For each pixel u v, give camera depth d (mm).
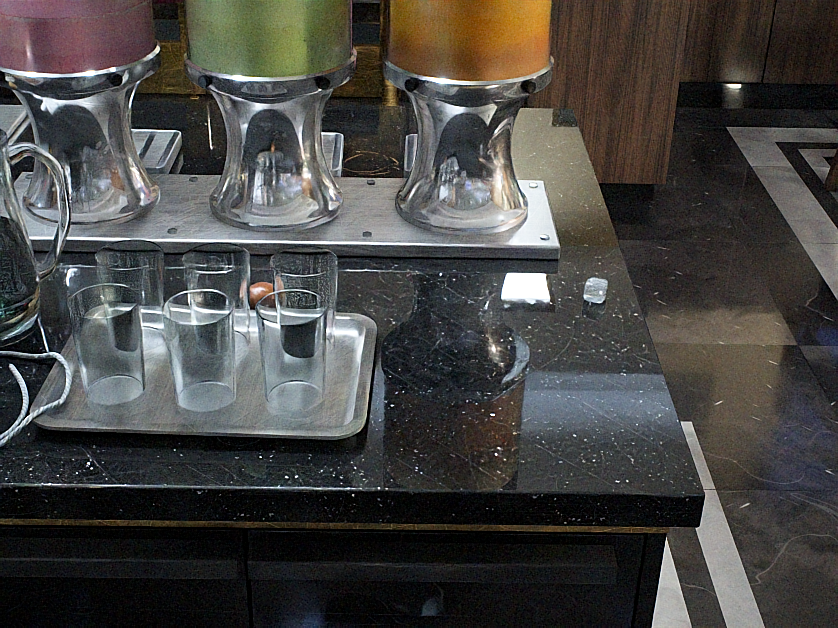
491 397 1176
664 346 3005
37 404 1118
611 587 1136
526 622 1159
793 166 4071
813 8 4382
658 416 1153
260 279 1383
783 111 4555
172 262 1416
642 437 1122
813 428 2702
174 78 4532
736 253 3476
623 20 3473
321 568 1083
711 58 4476
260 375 1195
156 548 1093
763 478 2535
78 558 1079
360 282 1381
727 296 3244
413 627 1161
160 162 1676
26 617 1153
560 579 1091
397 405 1160
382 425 1130
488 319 1312
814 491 2499
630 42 3506
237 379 1188
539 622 1159
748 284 3308
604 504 1053
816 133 4354
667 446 1110
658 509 1056
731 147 4215
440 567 1083
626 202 3779
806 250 3503
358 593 1139
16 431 1084
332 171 1612
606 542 1108
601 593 1140
